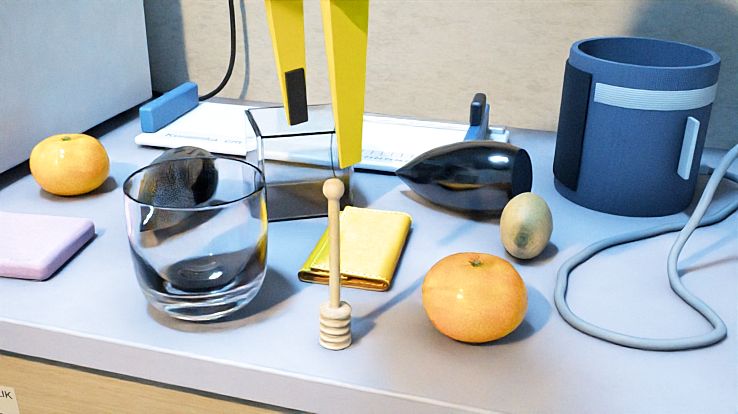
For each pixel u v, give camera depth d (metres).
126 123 0.885
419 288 0.558
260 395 0.476
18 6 0.694
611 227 0.657
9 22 0.686
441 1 0.868
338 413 0.465
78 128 0.800
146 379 0.525
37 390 0.560
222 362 0.475
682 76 0.626
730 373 0.472
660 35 0.819
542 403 0.442
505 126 0.904
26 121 0.724
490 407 0.438
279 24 0.403
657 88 0.629
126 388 0.534
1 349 0.525
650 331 0.513
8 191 0.702
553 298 0.549
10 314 0.516
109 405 0.545
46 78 0.743
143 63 0.900
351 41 0.357
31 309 0.522
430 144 0.801
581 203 0.695
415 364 0.474
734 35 0.800
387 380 0.459
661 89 0.629
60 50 0.757
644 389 0.456
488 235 0.639
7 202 0.680
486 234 0.641
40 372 0.551
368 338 0.499
